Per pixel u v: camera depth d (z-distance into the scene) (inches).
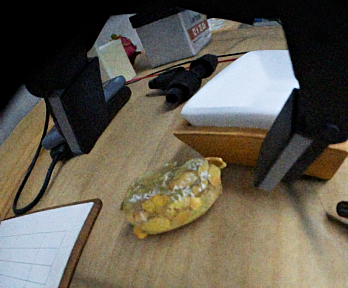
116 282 5.56
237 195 5.96
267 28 14.90
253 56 6.33
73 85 2.00
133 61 15.02
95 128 3.18
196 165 4.91
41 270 6.16
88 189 7.57
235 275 5.07
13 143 9.33
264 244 5.25
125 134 8.78
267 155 3.31
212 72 9.64
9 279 6.51
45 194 8.52
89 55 9.35
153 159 7.37
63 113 2.22
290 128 2.49
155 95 10.20
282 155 2.90
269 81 6.81
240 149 5.40
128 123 9.26
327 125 2.15
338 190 5.51
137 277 5.50
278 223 5.41
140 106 9.92
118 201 6.82
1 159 8.74
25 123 9.76
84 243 6.31
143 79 12.42
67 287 5.75
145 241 5.90
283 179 3.68
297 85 6.50
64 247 6.29
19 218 8.11
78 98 2.27
